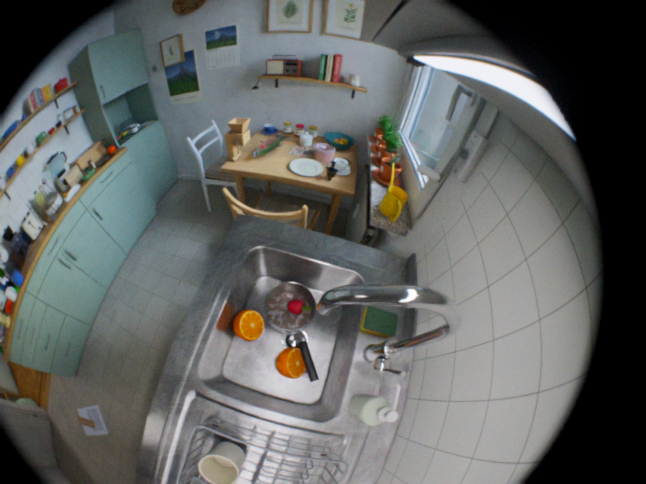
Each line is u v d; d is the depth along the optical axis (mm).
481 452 85
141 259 1621
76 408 841
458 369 242
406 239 672
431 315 398
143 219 1676
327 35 582
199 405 395
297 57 795
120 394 1034
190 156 1846
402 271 583
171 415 367
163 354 1241
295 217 855
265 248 612
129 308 1389
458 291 317
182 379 417
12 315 373
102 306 1373
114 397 1010
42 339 656
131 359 1190
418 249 562
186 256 1642
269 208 1333
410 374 392
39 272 647
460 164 309
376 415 289
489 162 215
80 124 775
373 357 414
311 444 357
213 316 503
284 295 714
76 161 856
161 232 1773
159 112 1335
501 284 194
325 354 622
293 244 614
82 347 1137
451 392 232
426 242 502
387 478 234
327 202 1954
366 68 738
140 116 1340
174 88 1091
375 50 584
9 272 405
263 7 403
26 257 581
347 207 1923
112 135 1001
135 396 1052
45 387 799
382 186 792
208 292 537
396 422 338
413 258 556
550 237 83
